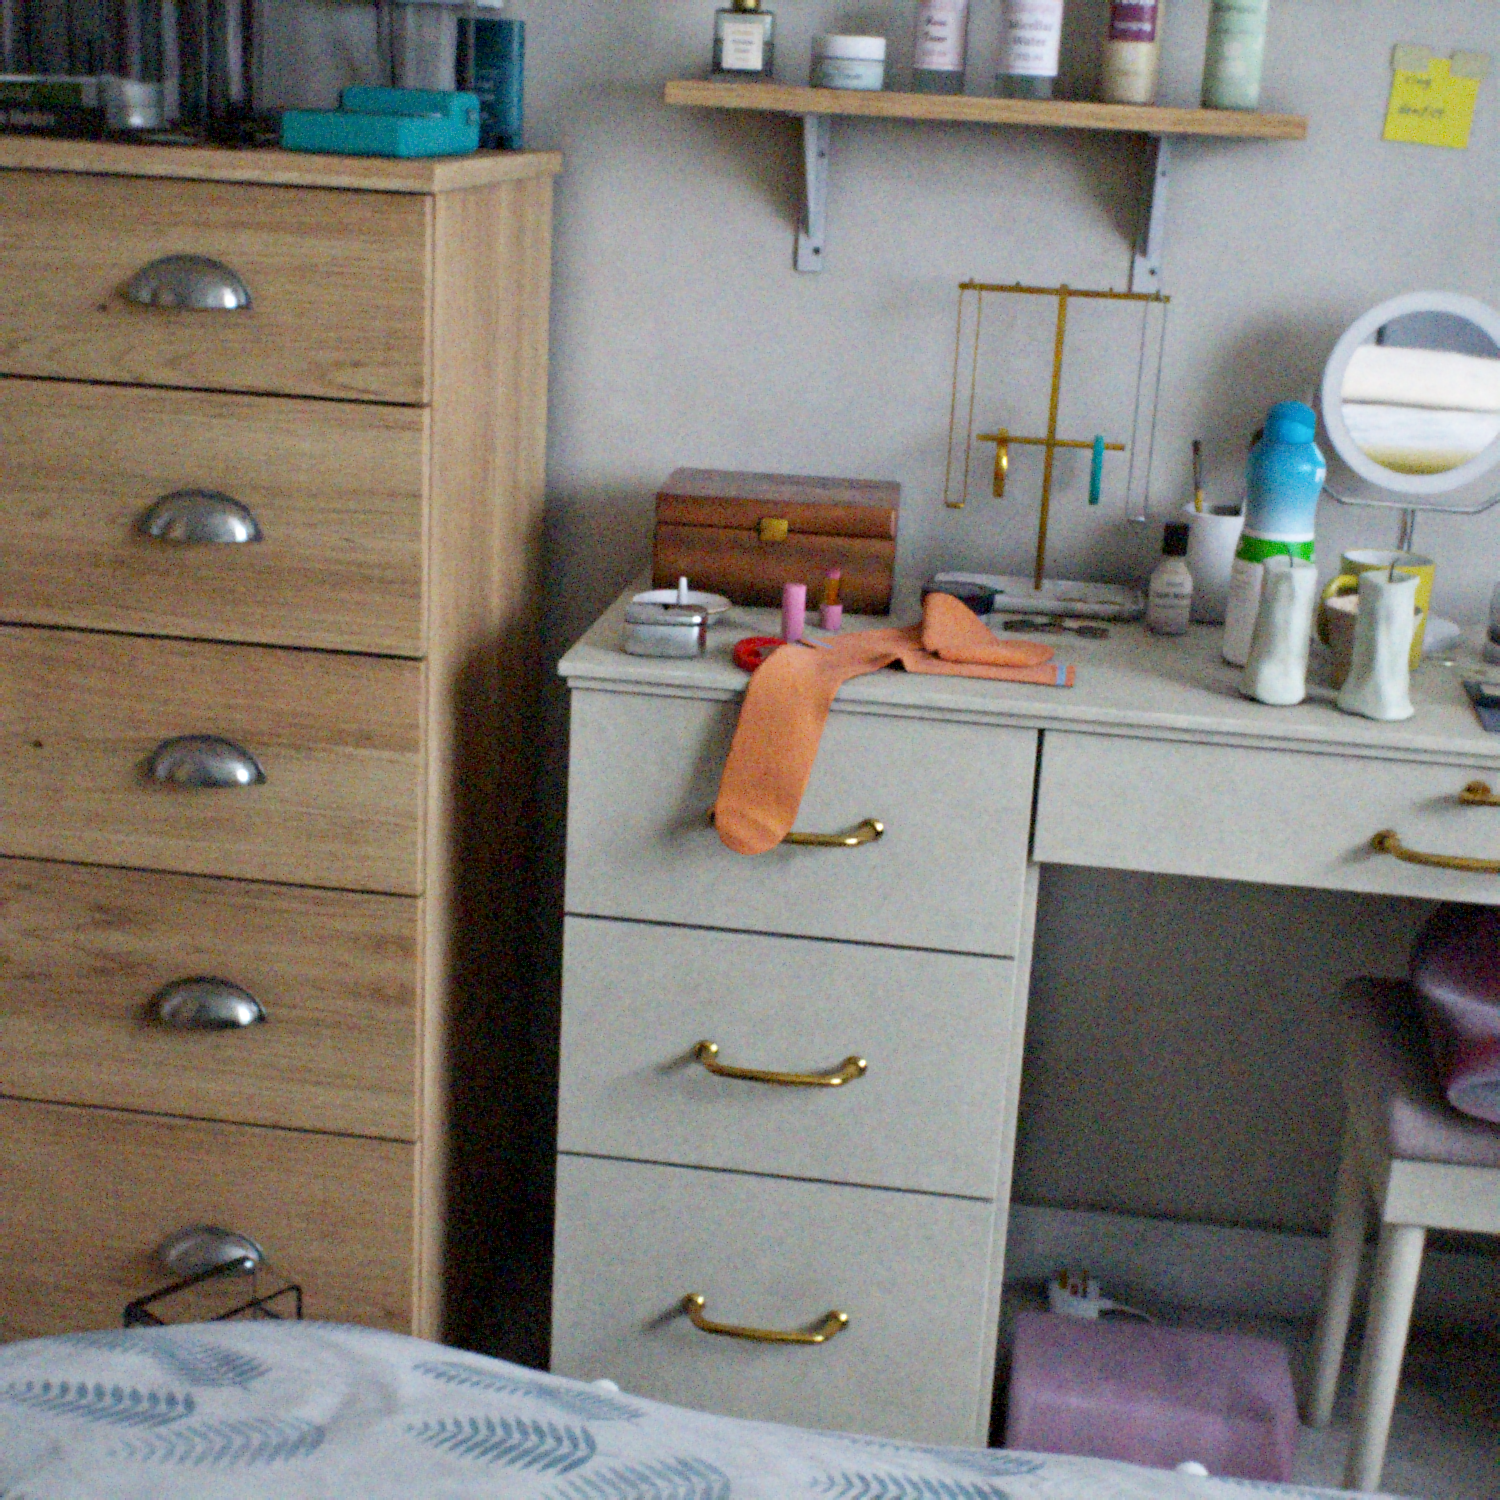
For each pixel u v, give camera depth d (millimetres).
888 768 1880
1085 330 2198
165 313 1851
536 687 2335
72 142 1814
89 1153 2071
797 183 2198
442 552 1927
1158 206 2154
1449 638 2095
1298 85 2112
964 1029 1932
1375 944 2321
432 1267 2114
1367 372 2072
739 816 1870
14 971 2031
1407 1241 1908
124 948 2010
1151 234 2141
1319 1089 2371
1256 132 1967
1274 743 1823
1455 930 2013
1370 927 2317
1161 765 1847
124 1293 2105
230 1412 1019
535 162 2098
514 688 2237
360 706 1918
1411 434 2081
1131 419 2214
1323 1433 2218
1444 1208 1890
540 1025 2474
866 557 2087
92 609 1928
